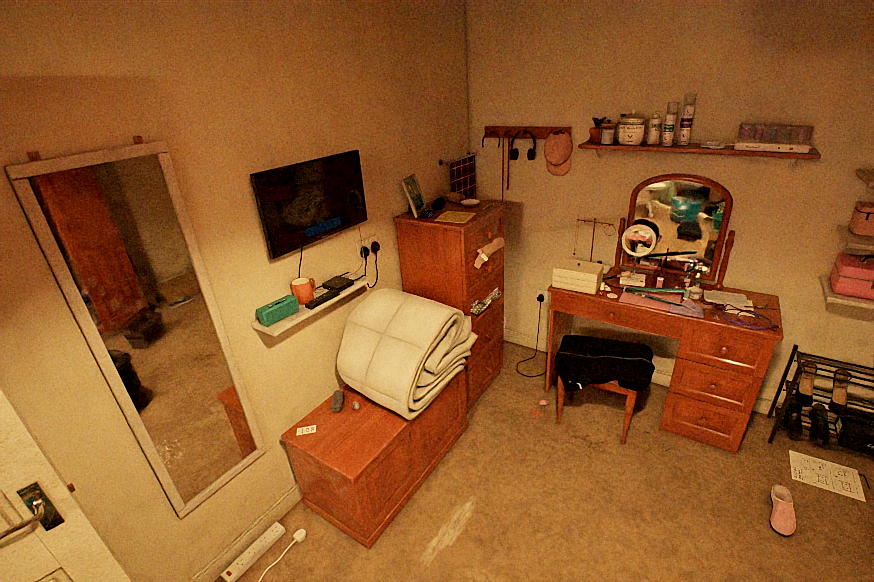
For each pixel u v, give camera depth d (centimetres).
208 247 147.7
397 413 194.2
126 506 140.3
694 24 190.6
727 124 199.1
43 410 115.7
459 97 259.1
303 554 184.5
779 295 215.2
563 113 239.4
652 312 209.6
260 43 147.8
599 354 226.4
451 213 224.7
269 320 163.8
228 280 156.7
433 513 199.6
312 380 203.4
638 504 196.4
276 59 154.3
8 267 103.7
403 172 229.1
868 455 209.1
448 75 245.0
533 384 279.8
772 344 185.4
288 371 189.7
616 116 224.9
